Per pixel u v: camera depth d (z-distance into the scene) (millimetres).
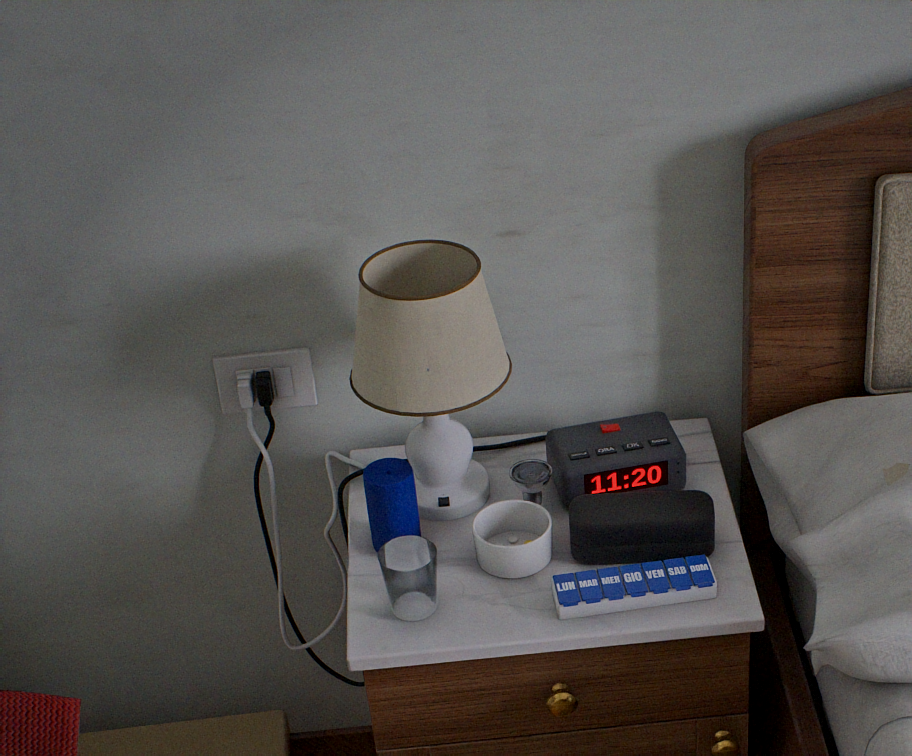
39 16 1754
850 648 1747
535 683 1910
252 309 2018
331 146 1902
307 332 2048
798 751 1989
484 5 1822
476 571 1946
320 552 2256
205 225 1940
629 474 2008
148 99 1834
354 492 2067
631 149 1955
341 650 2366
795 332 2054
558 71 1882
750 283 2006
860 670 1763
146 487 2155
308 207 1945
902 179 1917
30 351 2009
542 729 1955
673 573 1899
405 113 1889
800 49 1902
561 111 1913
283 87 1849
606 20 1851
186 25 1787
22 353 2009
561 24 1848
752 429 2084
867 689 1808
